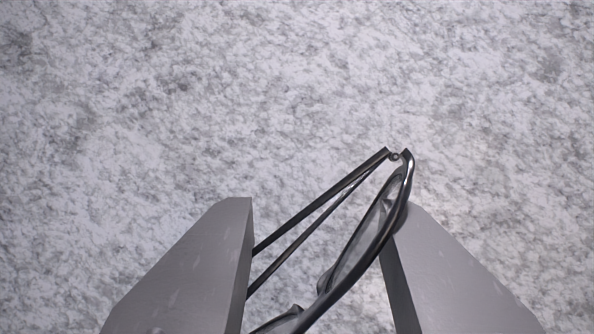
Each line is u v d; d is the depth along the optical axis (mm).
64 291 276
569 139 270
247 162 279
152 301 117
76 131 288
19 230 282
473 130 274
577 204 266
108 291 275
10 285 279
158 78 289
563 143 270
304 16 288
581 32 277
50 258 279
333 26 287
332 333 265
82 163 285
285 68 285
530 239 265
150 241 277
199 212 277
